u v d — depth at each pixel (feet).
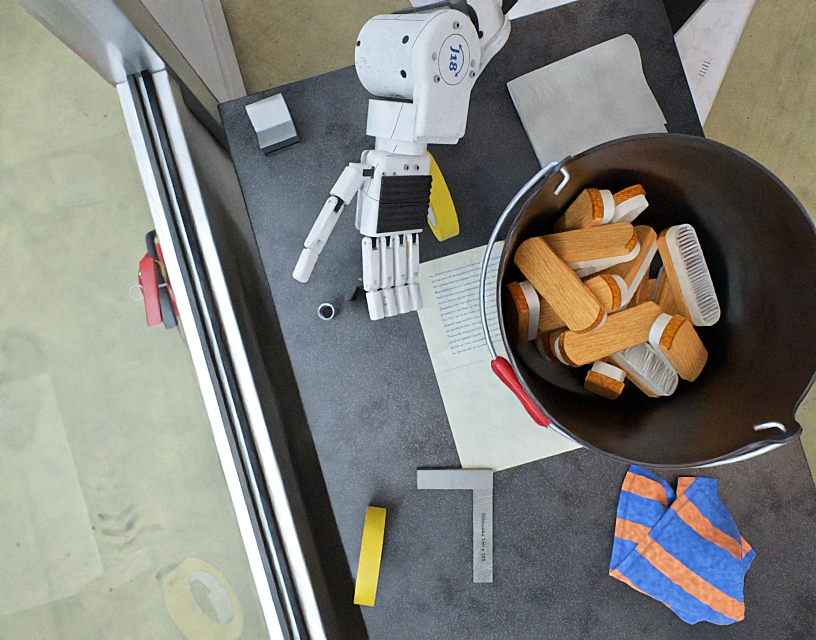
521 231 2.285
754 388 2.170
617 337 2.262
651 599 2.680
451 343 2.721
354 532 2.695
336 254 2.738
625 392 2.688
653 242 2.434
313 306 2.730
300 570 2.463
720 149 2.006
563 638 2.675
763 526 2.689
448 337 2.722
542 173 1.973
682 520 2.615
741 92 5.674
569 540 2.690
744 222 2.215
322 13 5.716
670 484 2.697
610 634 2.675
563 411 2.292
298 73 5.697
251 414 2.486
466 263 2.733
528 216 2.185
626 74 2.709
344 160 2.752
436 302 2.727
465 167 2.749
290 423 3.162
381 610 2.683
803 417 5.569
